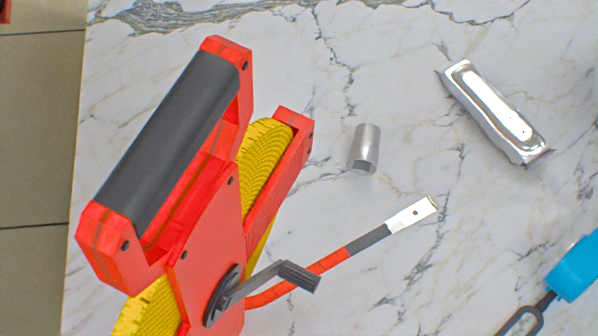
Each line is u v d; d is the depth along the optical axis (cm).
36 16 172.7
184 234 42.3
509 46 87.8
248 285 59.6
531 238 77.7
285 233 76.7
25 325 142.6
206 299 52.9
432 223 77.9
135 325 44.0
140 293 44.1
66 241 150.1
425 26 88.5
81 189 77.7
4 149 158.1
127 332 44.1
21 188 154.5
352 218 77.7
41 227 151.1
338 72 85.2
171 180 36.3
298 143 58.8
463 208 78.8
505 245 77.2
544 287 75.5
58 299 145.1
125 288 38.4
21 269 147.2
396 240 76.9
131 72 84.0
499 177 80.5
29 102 163.1
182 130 36.3
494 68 86.4
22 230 150.6
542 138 79.5
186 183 43.5
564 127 83.5
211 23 87.3
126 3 88.0
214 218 45.4
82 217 34.3
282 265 70.1
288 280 70.2
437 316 73.7
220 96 37.7
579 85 86.0
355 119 82.7
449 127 82.8
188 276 45.8
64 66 167.4
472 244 77.1
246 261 59.9
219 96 37.6
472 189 79.8
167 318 49.0
